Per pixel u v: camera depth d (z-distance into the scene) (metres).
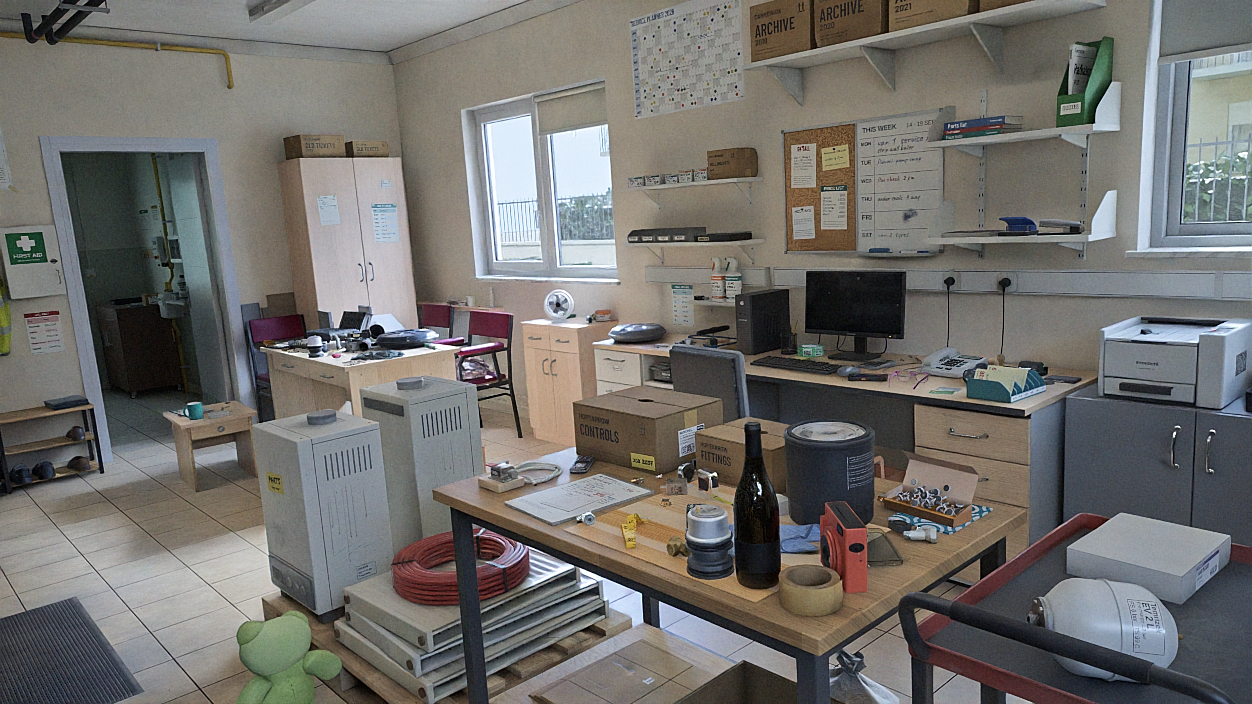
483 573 2.701
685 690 2.334
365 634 2.772
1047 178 3.491
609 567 1.742
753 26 4.066
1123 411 2.959
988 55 3.480
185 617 3.499
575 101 5.636
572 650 2.763
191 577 3.900
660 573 1.648
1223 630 1.369
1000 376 3.085
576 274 5.977
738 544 1.548
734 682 2.064
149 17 5.508
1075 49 3.137
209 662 3.123
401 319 6.906
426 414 3.224
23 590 3.892
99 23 5.602
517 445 5.739
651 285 5.276
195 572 3.955
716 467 2.164
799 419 4.506
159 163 8.040
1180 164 3.303
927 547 1.694
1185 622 1.398
